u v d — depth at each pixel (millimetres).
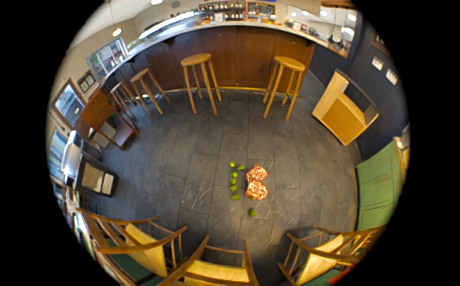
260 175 877
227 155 1077
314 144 1054
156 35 652
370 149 570
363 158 718
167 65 1240
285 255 437
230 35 864
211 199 849
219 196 862
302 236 524
